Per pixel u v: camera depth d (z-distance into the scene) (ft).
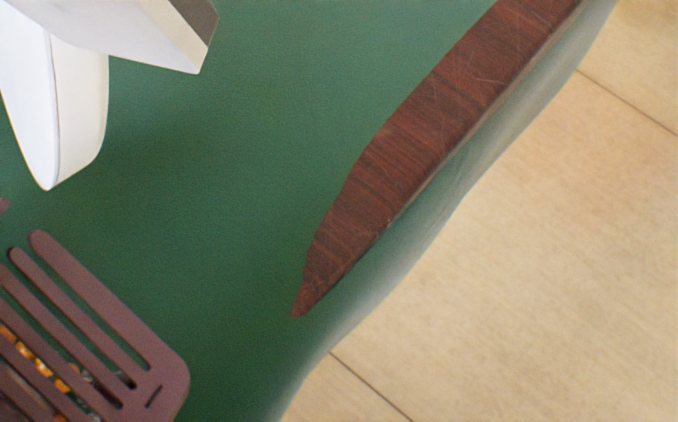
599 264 4.260
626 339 4.046
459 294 4.059
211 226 1.230
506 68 1.485
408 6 1.526
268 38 1.445
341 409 3.672
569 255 4.265
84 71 0.773
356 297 1.240
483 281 4.116
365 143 1.353
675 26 5.310
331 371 3.761
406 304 3.992
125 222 1.215
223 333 1.136
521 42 1.526
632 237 4.378
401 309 3.974
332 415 3.652
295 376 1.147
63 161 0.847
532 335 3.991
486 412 3.752
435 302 4.019
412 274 4.085
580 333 4.031
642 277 4.251
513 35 1.533
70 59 0.757
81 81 0.777
